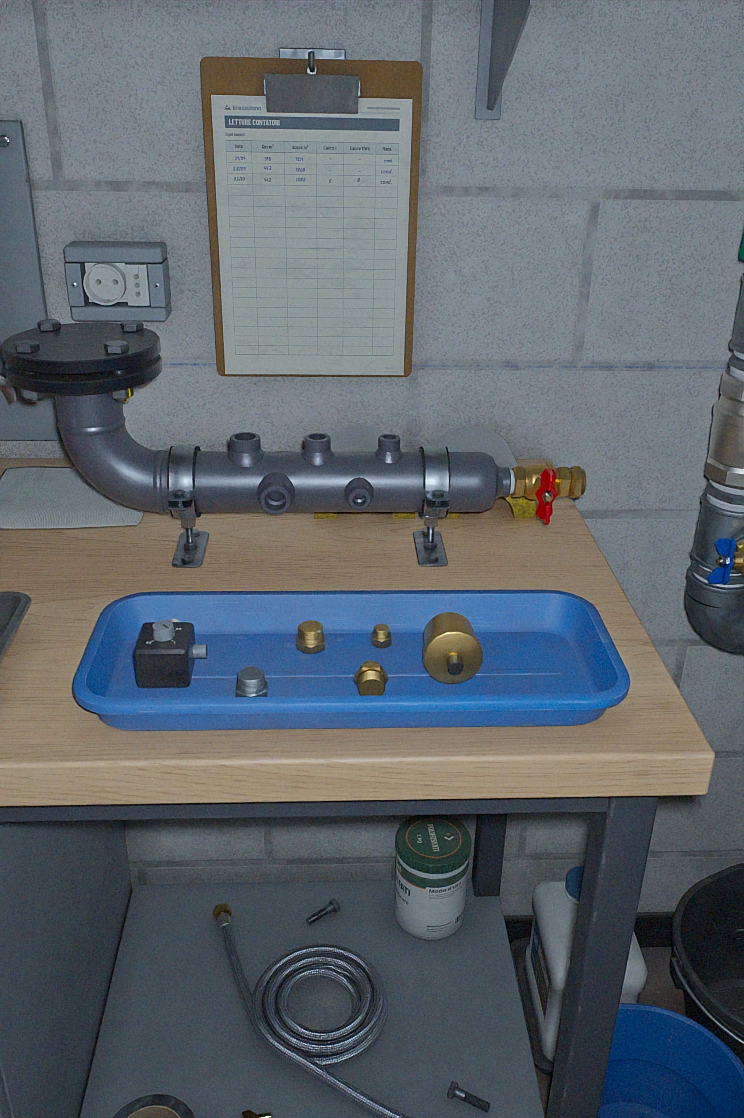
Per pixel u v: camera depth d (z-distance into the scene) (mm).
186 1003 1332
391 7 1017
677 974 1381
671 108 1074
